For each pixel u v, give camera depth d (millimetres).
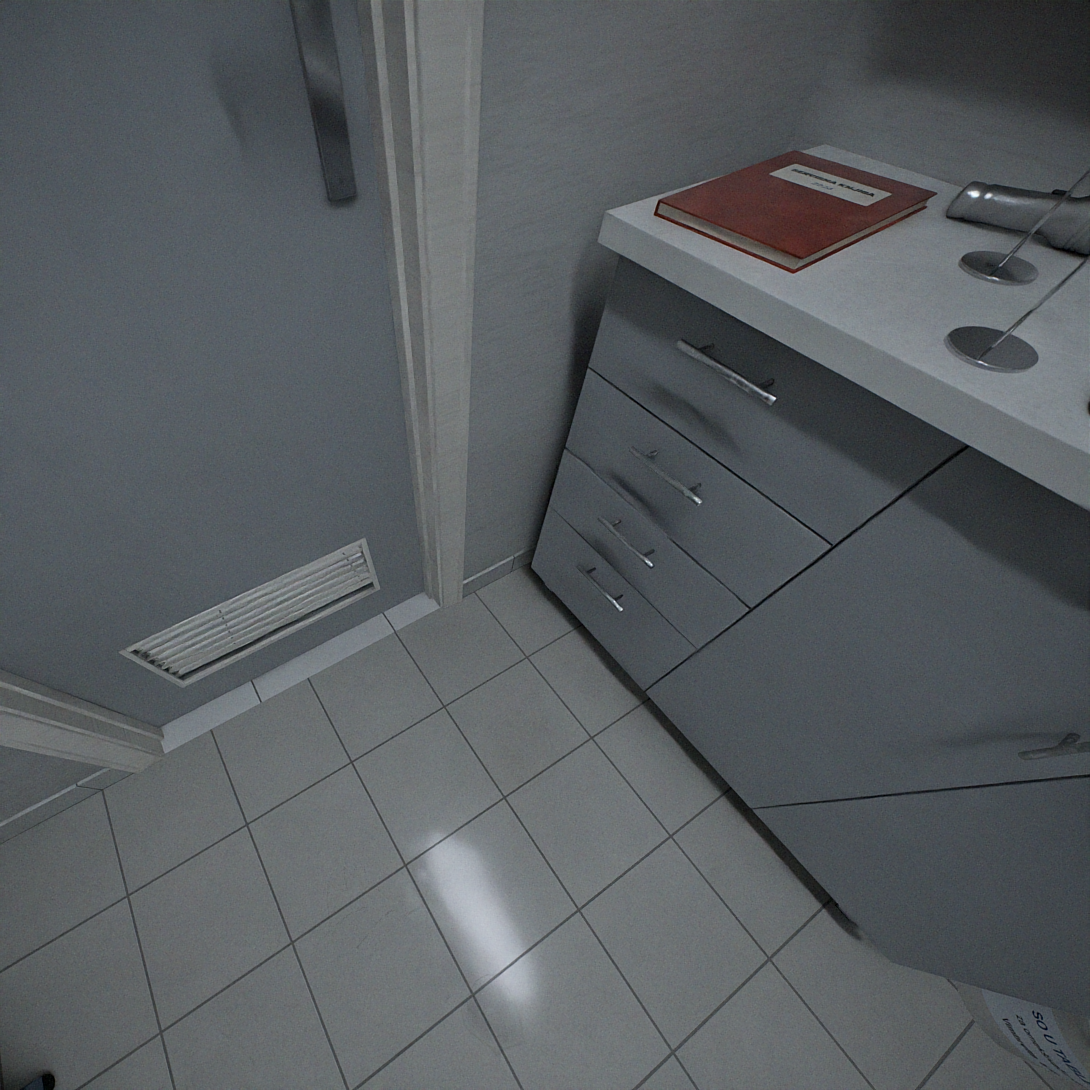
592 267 642
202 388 553
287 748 1082
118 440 548
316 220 483
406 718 1115
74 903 929
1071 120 471
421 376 648
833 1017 826
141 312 465
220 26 354
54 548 610
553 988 852
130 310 459
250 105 395
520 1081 789
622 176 559
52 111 343
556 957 875
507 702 1132
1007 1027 766
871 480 455
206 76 369
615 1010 835
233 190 431
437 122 413
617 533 790
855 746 628
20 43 315
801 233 460
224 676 1079
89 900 931
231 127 399
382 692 1149
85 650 781
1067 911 500
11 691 724
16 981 867
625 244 525
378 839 981
